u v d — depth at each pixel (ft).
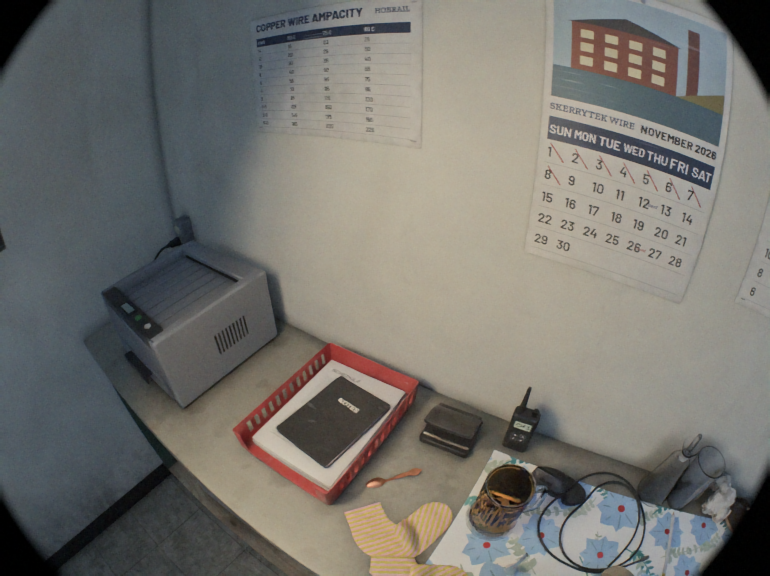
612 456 2.329
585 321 2.059
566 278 2.020
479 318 2.495
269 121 2.697
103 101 2.941
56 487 3.221
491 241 2.196
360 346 3.321
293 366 3.295
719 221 1.332
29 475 2.832
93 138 3.012
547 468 2.168
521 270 2.167
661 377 1.874
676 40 1.064
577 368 2.222
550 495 2.154
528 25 1.475
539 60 1.545
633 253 1.710
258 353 3.423
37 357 2.979
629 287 1.807
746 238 1.251
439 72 1.867
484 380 2.716
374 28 1.910
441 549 1.925
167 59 3.048
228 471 2.378
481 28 1.612
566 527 1.933
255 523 2.056
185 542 4.156
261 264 3.595
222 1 2.350
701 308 1.565
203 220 3.875
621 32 1.220
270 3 2.159
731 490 1.550
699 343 1.637
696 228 1.428
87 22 2.317
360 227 2.704
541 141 1.747
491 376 2.661
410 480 2.374
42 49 2.025
